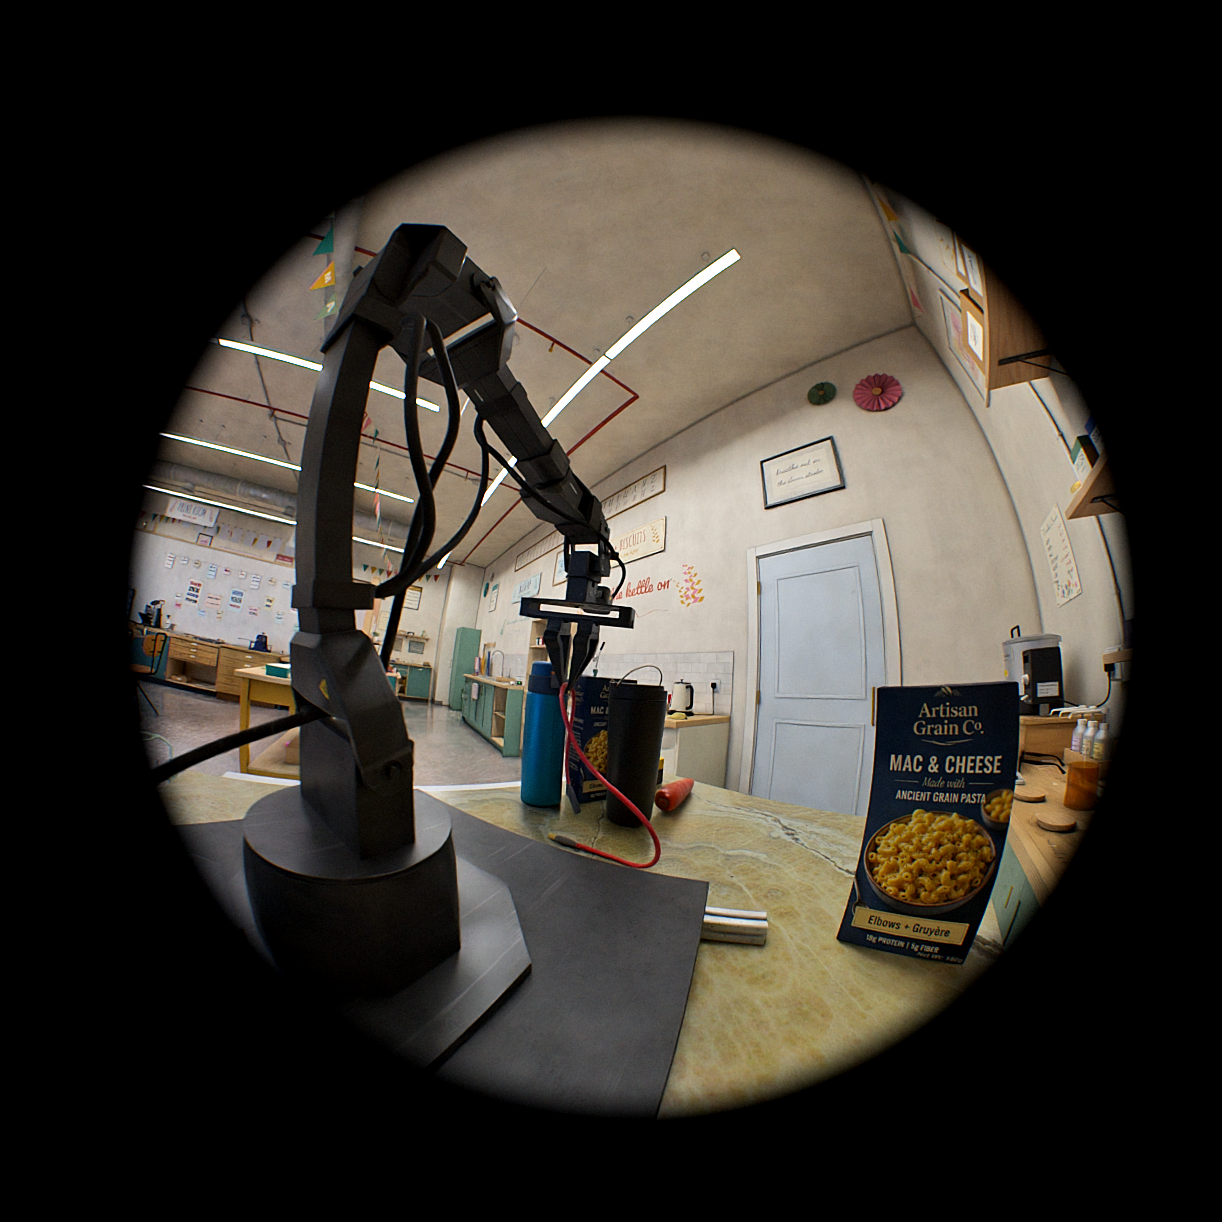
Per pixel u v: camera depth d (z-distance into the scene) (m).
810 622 1.774
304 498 0.105
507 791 0.455
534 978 0.105
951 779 0.129
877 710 0.179
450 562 7.294
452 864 0.131
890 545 1.445
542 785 0.419
